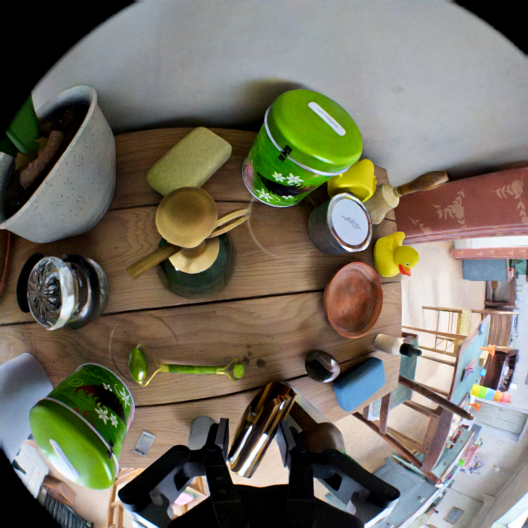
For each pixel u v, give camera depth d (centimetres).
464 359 79.1
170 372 19.2
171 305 20.6
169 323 20.5
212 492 5.3
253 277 24.8
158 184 16.5
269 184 20.6
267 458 109.0
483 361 97.9
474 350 89.2
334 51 10.5
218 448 9.2
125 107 11.9
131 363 16.5
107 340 16.8
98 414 10.1
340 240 24.3
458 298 228.0
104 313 17.7
